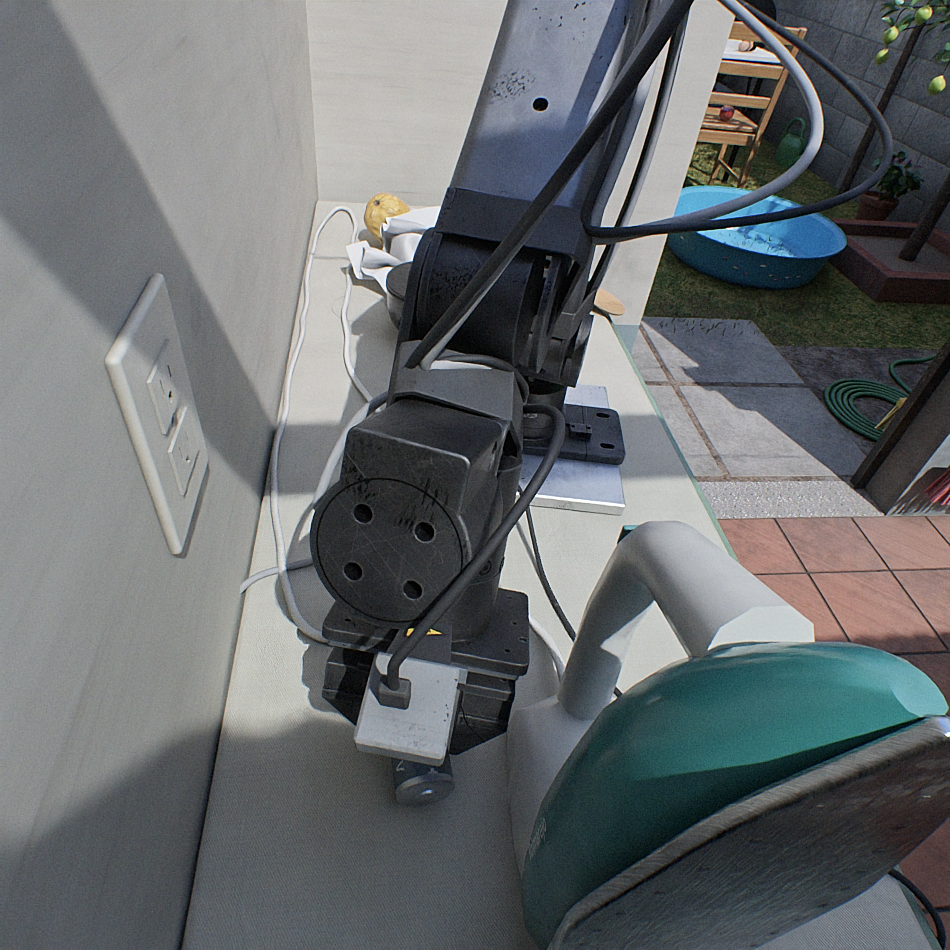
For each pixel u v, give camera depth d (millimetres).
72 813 213
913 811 169
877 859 202
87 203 224
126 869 258
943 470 1795
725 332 2650
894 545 1820
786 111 4801
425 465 209
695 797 185
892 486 1883
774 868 196
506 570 508
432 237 265
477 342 275
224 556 423
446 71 996
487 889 346
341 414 633
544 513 558
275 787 374
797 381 2419
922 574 1748
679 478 611
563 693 377
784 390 2363
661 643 472
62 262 207
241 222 478
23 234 184
